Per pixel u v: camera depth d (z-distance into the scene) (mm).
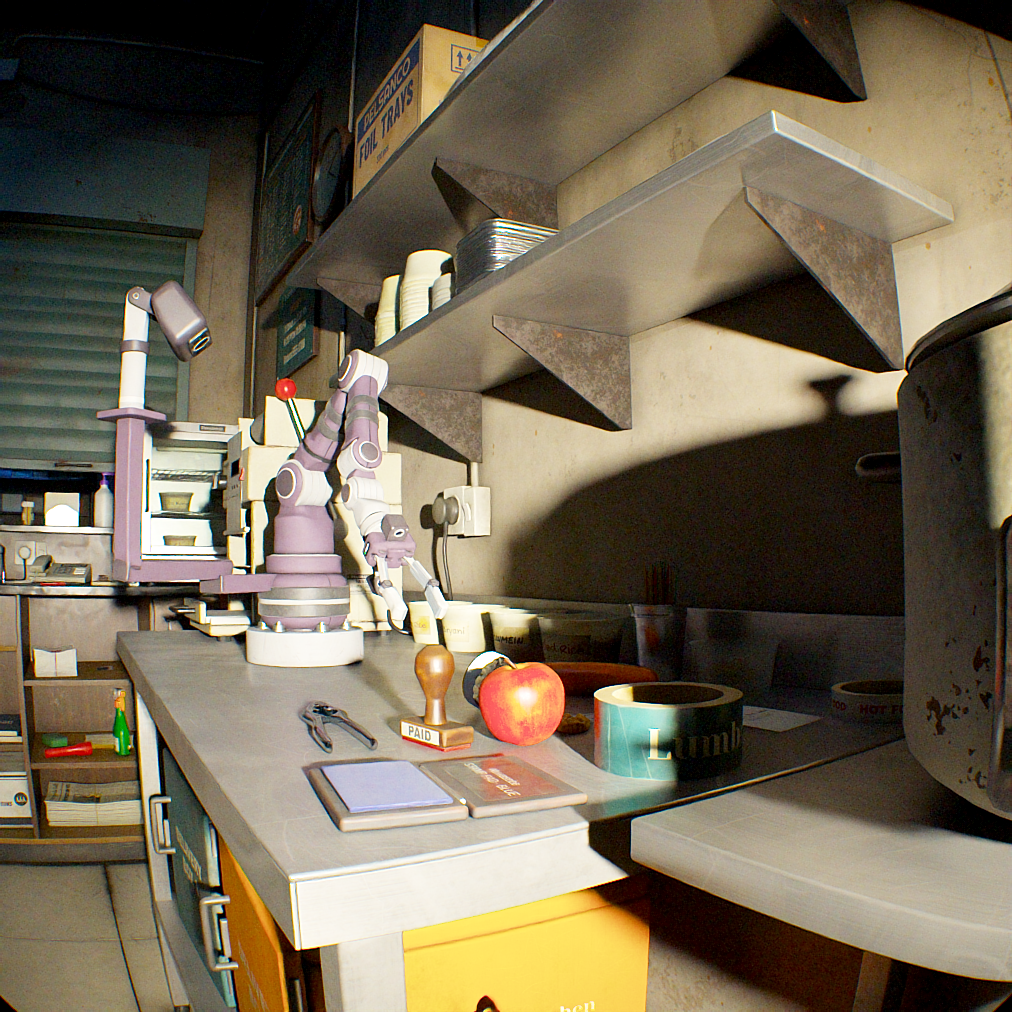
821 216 681
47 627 2688
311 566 1093
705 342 980
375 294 1749
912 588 331
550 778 484
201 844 1078
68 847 2233
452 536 1573
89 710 2739
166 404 3106
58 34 2937
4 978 1319
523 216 1238
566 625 993
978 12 612
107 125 3073
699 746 494
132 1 2883
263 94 3444
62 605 2723
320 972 642
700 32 846
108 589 2332
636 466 1094
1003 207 626
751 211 685
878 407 760
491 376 1350
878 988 623
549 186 1268
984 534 265
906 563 349
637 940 796
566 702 790
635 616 920
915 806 339
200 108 3290
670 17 820
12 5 2632
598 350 1081
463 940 711
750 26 825
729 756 505
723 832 334
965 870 253
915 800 348
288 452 1436
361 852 370
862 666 751
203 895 1096
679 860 331
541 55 906
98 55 3043
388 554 889
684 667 979
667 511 1037
